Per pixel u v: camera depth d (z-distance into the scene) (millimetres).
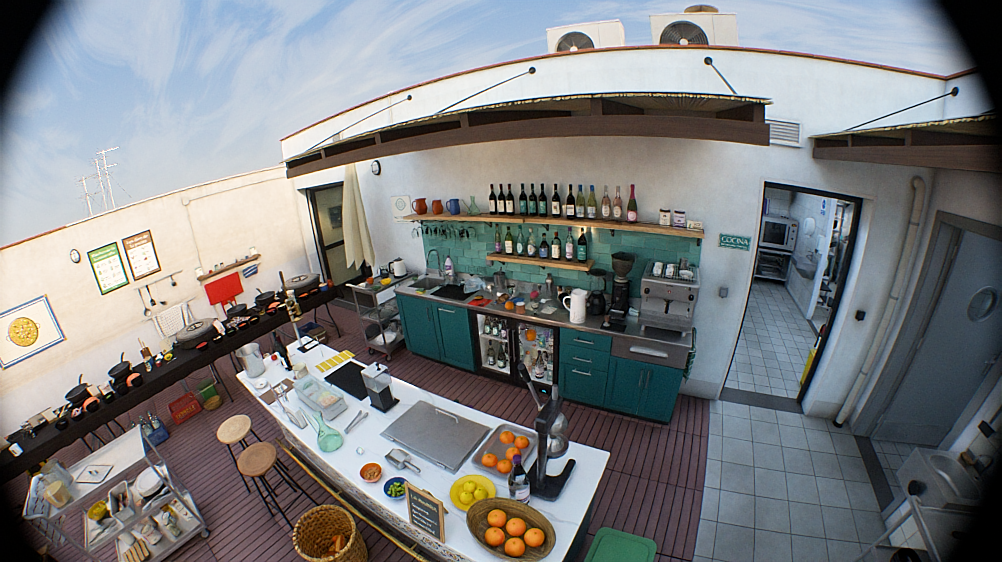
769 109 1740
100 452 1192
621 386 2675
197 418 2828
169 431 2557
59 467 865
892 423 1583
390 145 1726
